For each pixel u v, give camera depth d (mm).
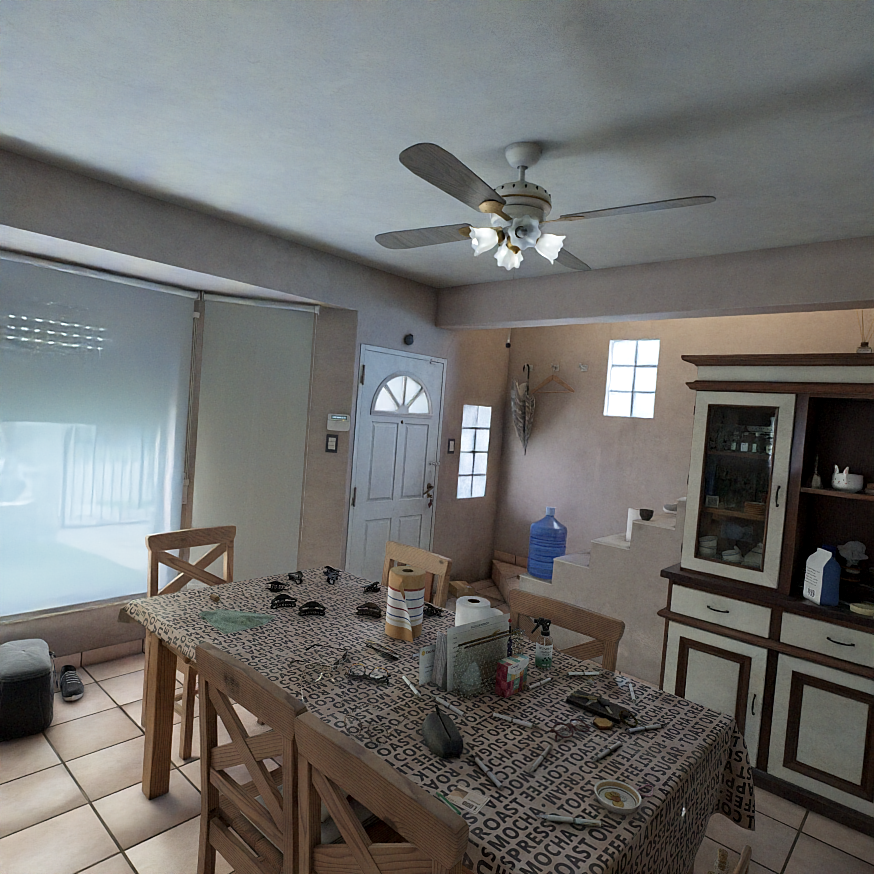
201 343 3682
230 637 2007
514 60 1559
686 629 2912
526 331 5075
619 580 3646
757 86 1592
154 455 3499
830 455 2900
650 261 3311
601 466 4571
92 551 3288
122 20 1517
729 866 2163
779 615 2658
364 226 3073
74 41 1625
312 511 3887
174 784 2382
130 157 2401
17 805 2197
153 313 3429
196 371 3684
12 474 2980
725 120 1775
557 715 1643
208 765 1595
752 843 2295
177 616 2160
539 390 4971
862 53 1426
